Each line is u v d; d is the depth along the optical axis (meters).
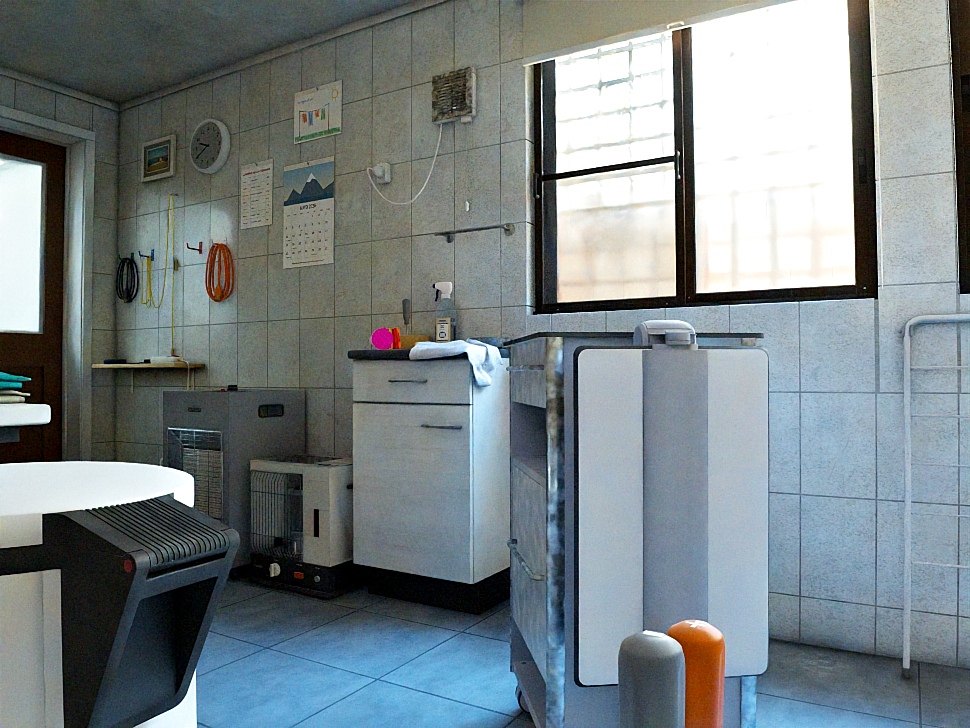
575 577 1.206
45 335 3.720
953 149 1.916
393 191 2.911
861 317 2.032
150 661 0.629
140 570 0.544
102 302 3.833
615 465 1.212
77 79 3.555
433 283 2.803
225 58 3.356
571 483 1.305
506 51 2.647
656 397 1.207
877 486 2.004
